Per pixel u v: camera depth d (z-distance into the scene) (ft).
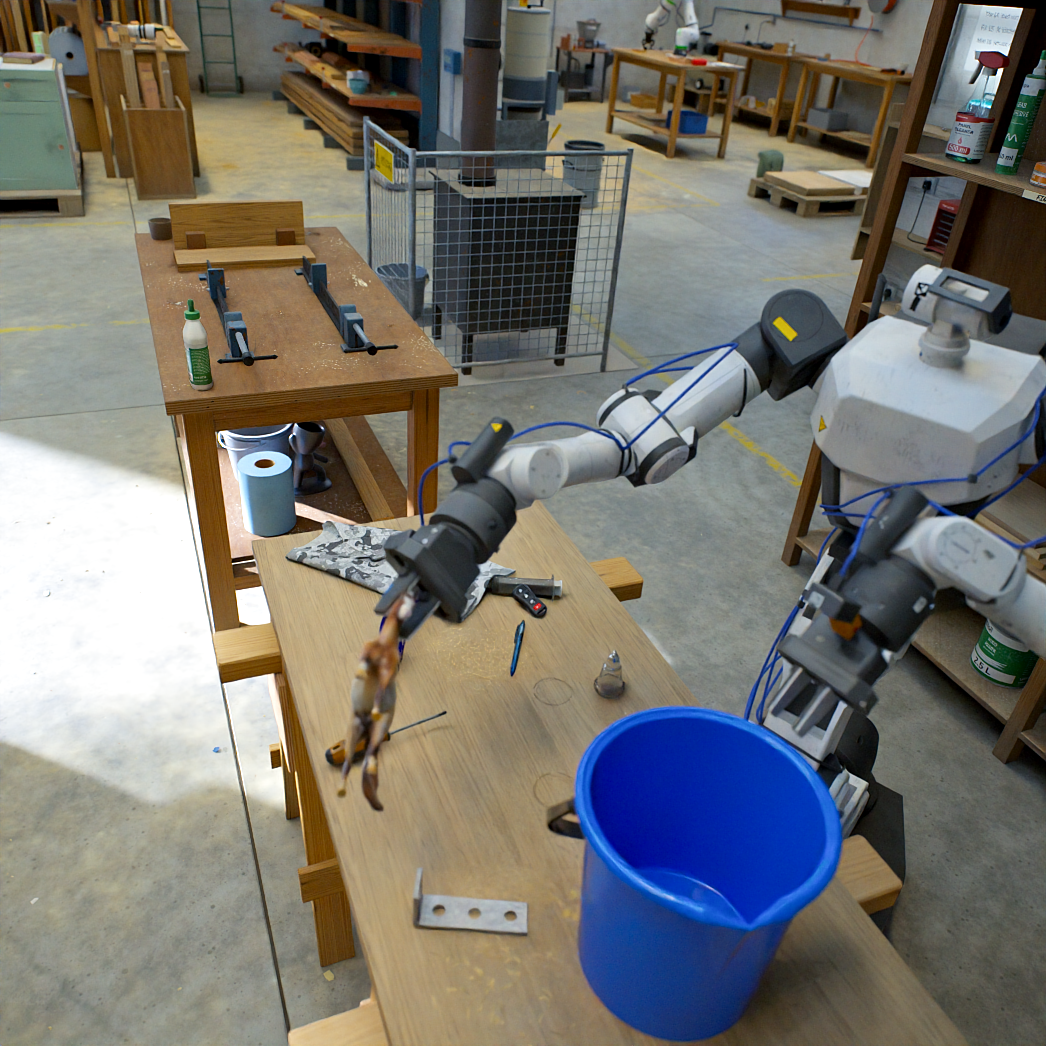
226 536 7.814
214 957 5.772
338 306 8.383
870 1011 3.361
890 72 30.099
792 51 34.813
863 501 4.261
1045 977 6.052
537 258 13.245
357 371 7.563
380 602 3.336
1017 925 6.374
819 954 3.542
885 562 3.225
